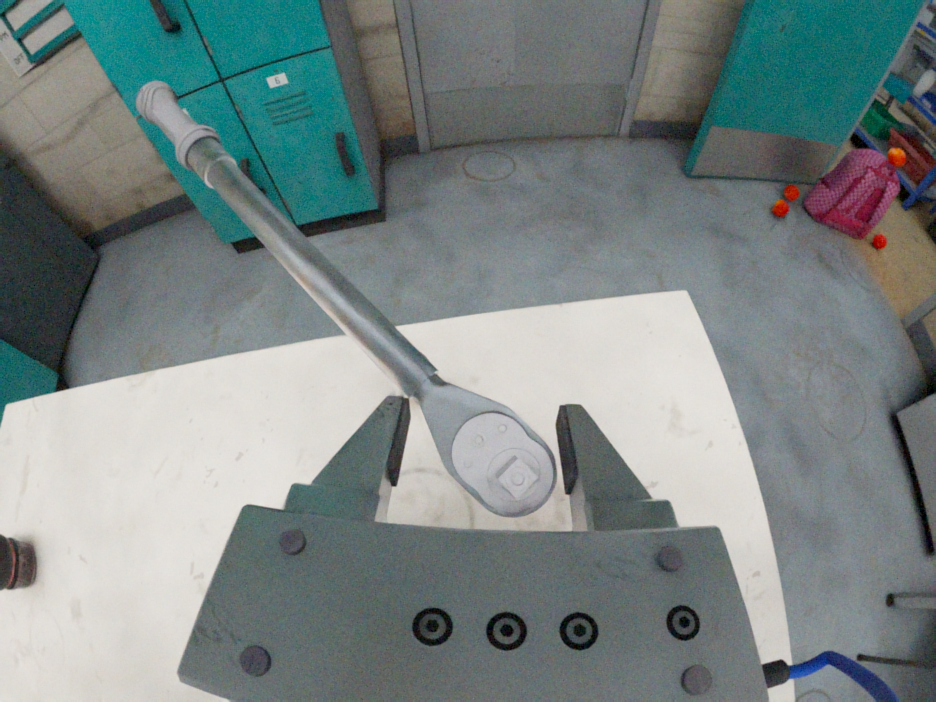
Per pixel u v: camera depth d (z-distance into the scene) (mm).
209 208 1084
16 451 262
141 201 1397
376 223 1347
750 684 50
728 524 209
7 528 226
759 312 1099
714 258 1199
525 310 283
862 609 675
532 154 1469
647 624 64
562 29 1065
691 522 212
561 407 138
